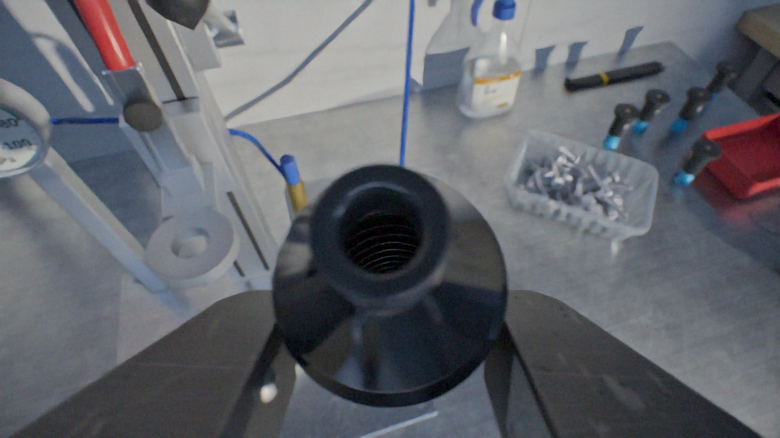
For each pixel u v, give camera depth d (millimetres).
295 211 464
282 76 669
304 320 71
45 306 528
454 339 70
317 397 457
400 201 57
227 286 532
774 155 681
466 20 691
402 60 713
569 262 569
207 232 315
